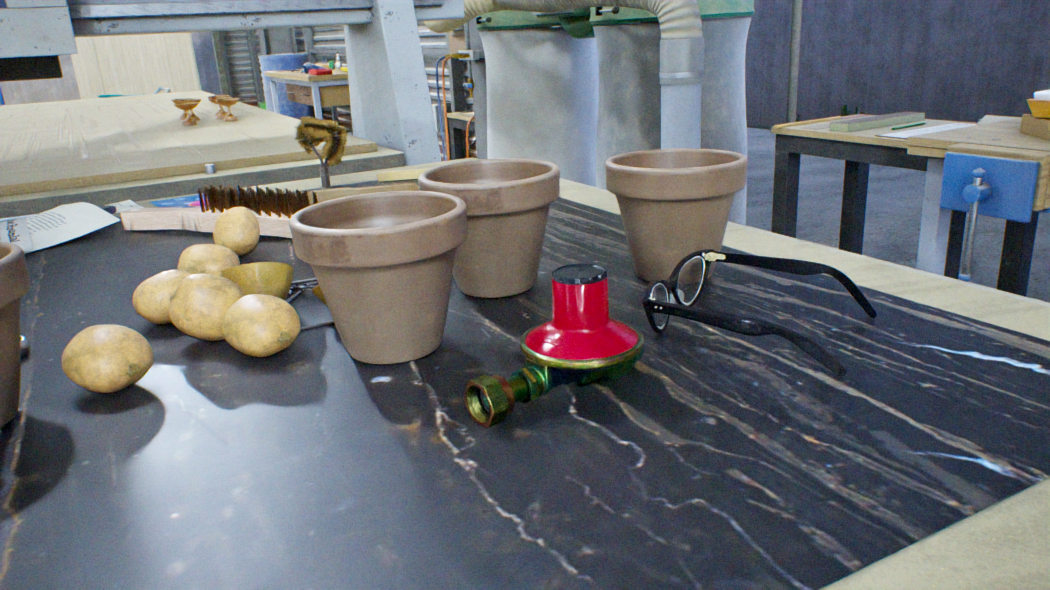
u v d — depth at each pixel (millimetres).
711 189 612
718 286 653
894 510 351
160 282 617
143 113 2637
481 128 3677
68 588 331
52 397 513
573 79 2987
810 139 2185
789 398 457
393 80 1699
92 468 424
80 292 732
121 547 355
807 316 578
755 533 341
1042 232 4009
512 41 2937
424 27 5545
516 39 2927
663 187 611
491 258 630
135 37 7938
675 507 362
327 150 1154
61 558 350
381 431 445
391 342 521
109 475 416
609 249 776
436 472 401
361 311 509
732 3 2240
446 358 540
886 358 502
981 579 309
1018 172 1419
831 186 5313
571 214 927
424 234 488
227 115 2232
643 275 670
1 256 490
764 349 526
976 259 3650
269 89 7363
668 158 708
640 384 485
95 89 7870
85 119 2525
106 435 459
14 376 474
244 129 2001
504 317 610
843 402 449
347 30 1894
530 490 381
